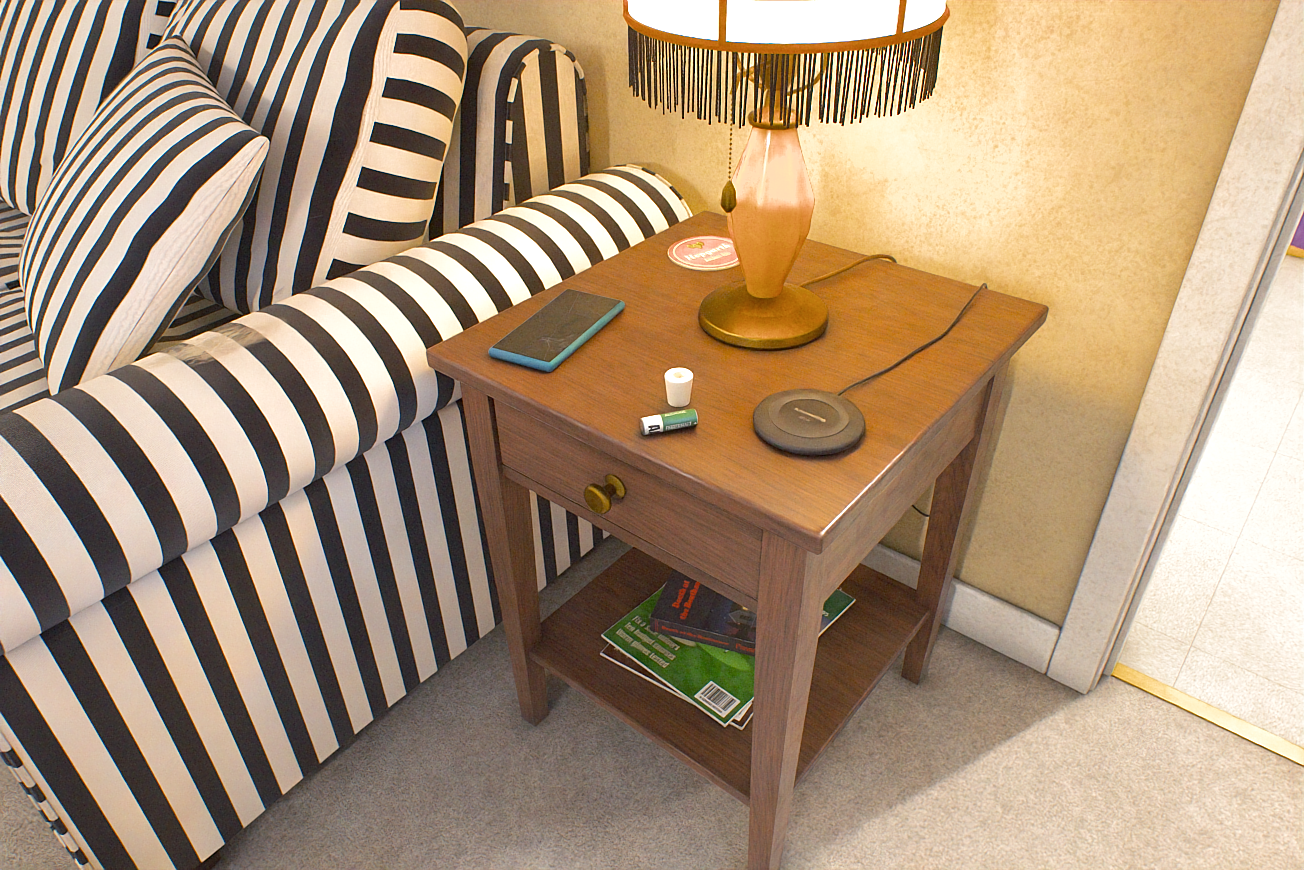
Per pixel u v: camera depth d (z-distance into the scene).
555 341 0.905
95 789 0.880
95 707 0.849
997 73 0.984
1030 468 1.179
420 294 0.990
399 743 1.227
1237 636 1.357
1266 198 0.868
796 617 0.773
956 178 1.066
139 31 1.413
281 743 1.052
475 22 1.449
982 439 1.043
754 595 0.802
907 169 1.100
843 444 0.759
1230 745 1.204
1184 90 0.882
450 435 1.088
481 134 1.232
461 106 1.240
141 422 0.796
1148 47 0.885
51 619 0.757
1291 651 1.333
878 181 1.131
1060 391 1.105
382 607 1.103
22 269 1.137
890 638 1.167
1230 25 0.836
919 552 1.365
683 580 1.213
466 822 1.131
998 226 1.060
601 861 1.087
